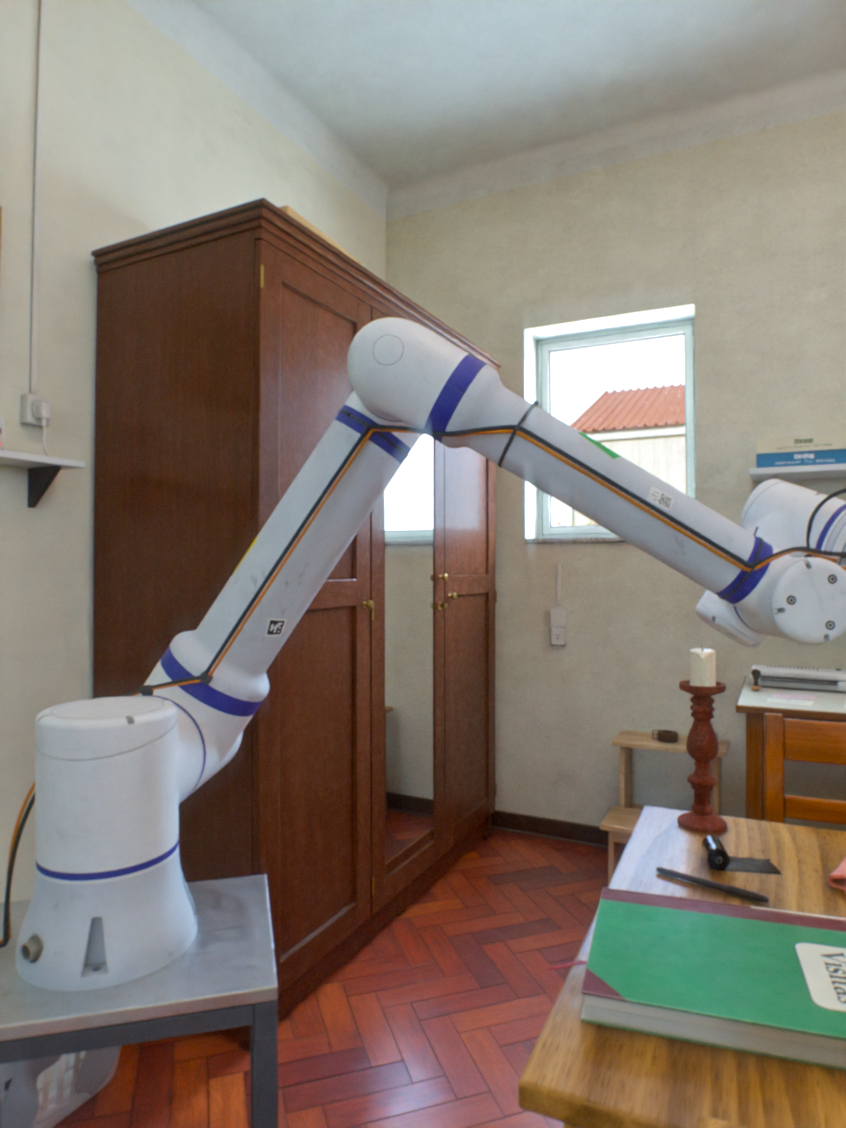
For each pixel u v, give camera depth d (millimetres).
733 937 725
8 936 806
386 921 2207
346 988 1889
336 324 1937
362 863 2023
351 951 2026
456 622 2638
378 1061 1605
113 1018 702
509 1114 1445
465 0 2169
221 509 1685
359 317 2027
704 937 726
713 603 957
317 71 2491
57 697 1813
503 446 836
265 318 1656
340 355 1955
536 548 2999
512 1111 1453
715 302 2684
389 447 972
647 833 1084
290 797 1744
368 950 2079
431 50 2388
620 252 2849
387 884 2150
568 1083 557
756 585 815
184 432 1743
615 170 2861
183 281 1753
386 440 965
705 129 2704
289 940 1733
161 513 1776
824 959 682
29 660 1744
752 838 1060
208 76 2300
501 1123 1422
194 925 844
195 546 1722
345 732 1966
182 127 2199
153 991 735
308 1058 1614
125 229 2007
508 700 3047
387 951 2074
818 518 909
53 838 761
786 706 2043
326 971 1913
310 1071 1571
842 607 783
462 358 834
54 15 1798
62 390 1830
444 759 2520
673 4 2178
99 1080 1421
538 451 827
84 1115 1433
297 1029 1717
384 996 1854
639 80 2536
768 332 2600
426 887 2456
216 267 1703
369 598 2069
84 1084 1393
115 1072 1554
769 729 1287
